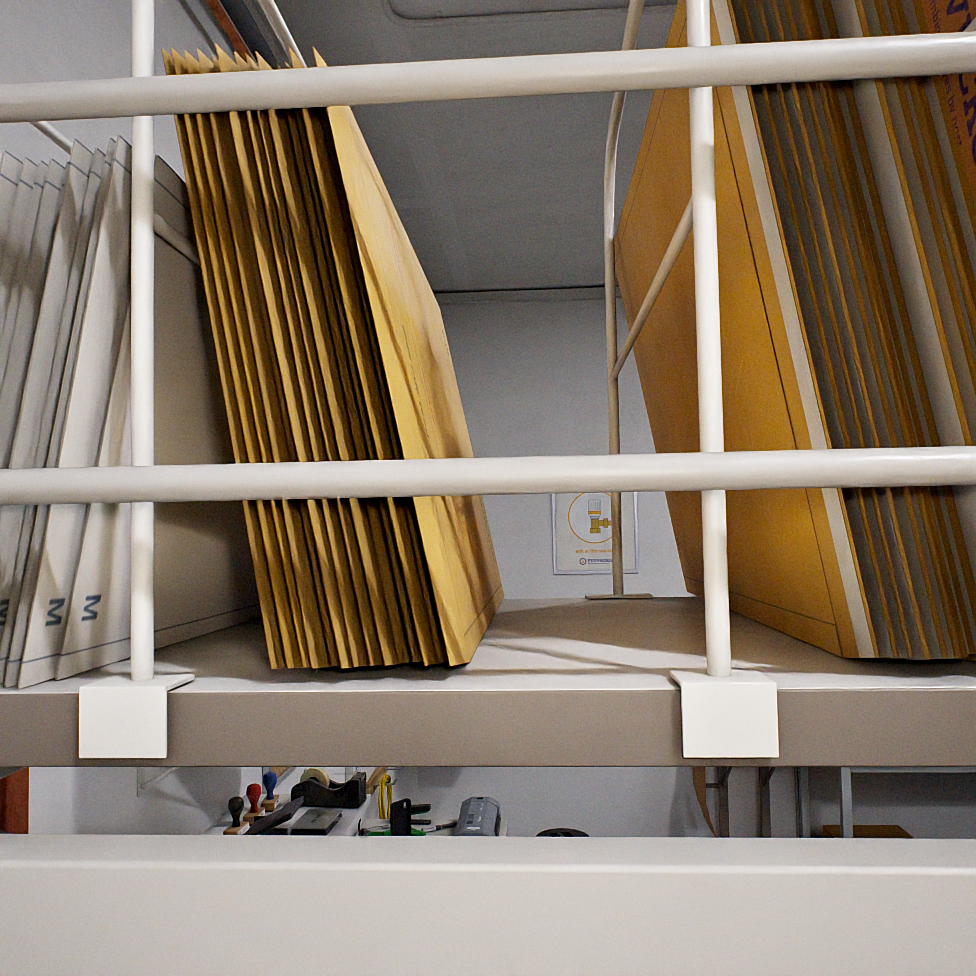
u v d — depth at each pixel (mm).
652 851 251
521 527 4559
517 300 4583
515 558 4553
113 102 286
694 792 4434
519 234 3747
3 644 314
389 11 2097
